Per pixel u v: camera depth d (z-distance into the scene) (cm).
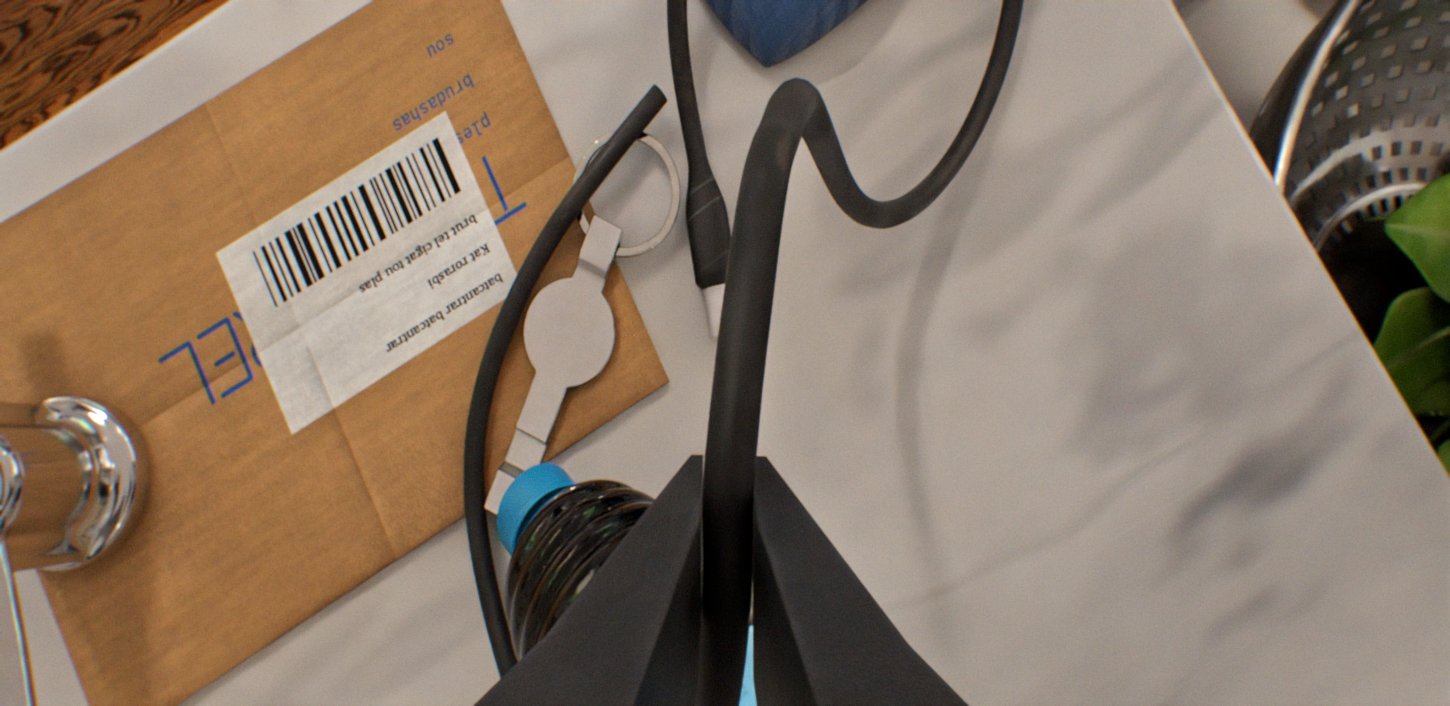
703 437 30.0
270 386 29.7
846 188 21.8
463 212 30.2
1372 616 29.7
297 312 29.9
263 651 29.4
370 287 30.0
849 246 30.5
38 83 124.3
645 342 29.9
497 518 28.1
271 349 29.8
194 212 30.1
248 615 29.1
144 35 124.9
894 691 8.3
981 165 30.8
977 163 30.8
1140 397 30.2
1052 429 30.1
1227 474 30.0
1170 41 31.1
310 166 30.3
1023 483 29.9
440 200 30.2
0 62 124.5
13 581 24.8
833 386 30.2
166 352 29.8
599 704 8.1
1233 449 30.0
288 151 30.3
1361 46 47.6
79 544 28.0
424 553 29.7
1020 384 30.2
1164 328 30.4
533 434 29.2
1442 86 49.5
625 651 8.8
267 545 29.3
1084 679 29.4
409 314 29.9
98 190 30.2
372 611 29.5
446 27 30.7
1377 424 30.1
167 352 29.8
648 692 8.7
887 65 31.0
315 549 29.3
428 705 29.3
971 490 29.9
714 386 11.5
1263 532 29.8
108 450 28.4
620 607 9.4
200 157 30.3
